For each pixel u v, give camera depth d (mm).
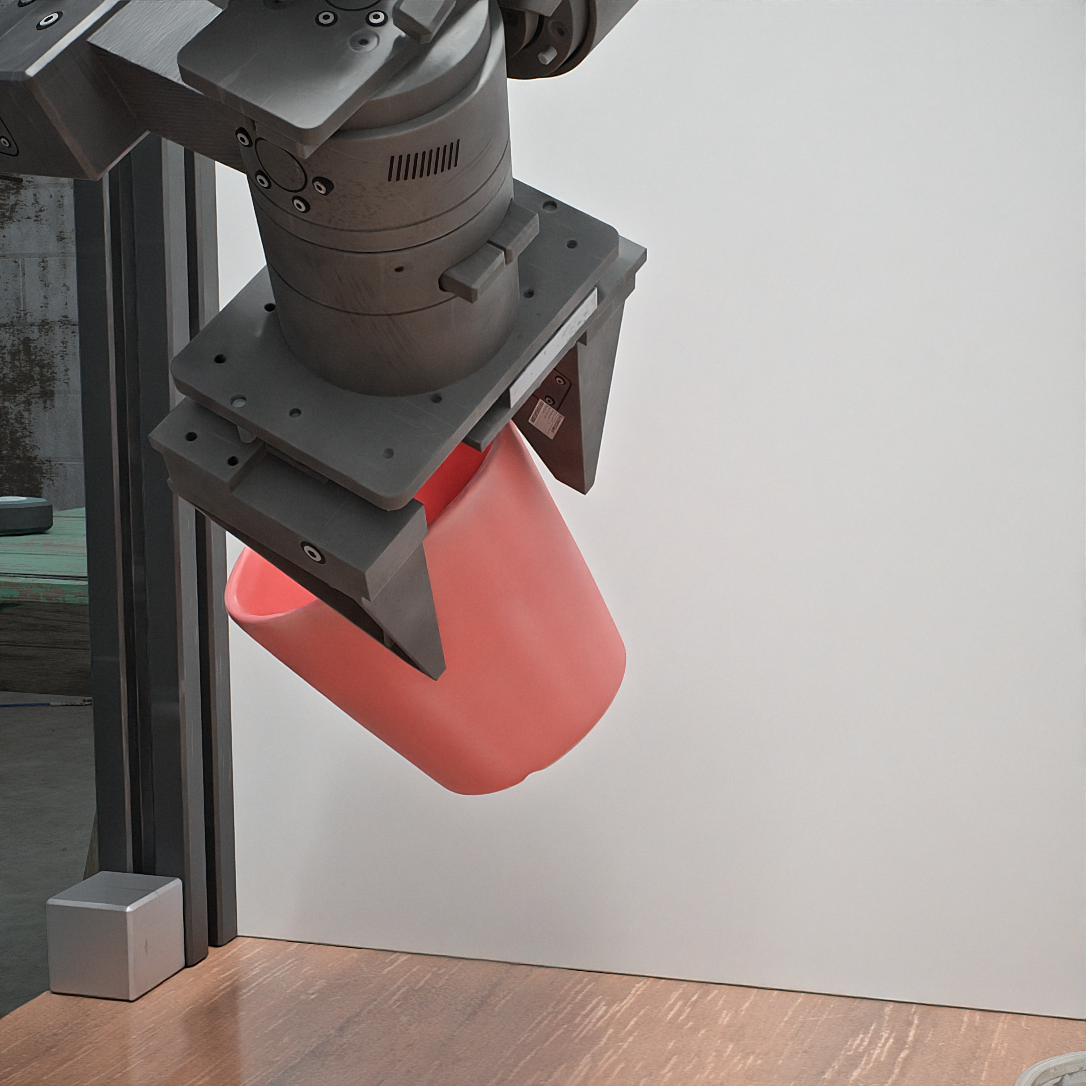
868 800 675
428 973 716
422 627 522
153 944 699
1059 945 660
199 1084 612
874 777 674
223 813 745
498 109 415
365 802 737
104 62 456
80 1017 673
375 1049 641
